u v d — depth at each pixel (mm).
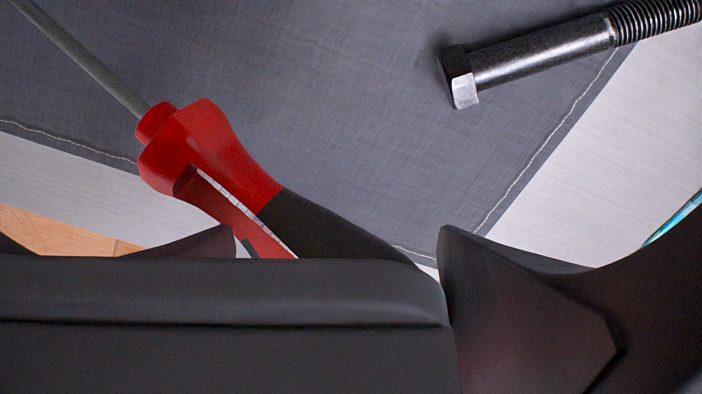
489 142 306
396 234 347
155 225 336
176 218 333
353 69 275
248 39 262
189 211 330
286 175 315
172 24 256
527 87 284
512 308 93
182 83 276
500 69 251
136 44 262
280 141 300
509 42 253
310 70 274
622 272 60
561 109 293
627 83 286
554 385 76
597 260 371
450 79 248
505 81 257
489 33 265
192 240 116
